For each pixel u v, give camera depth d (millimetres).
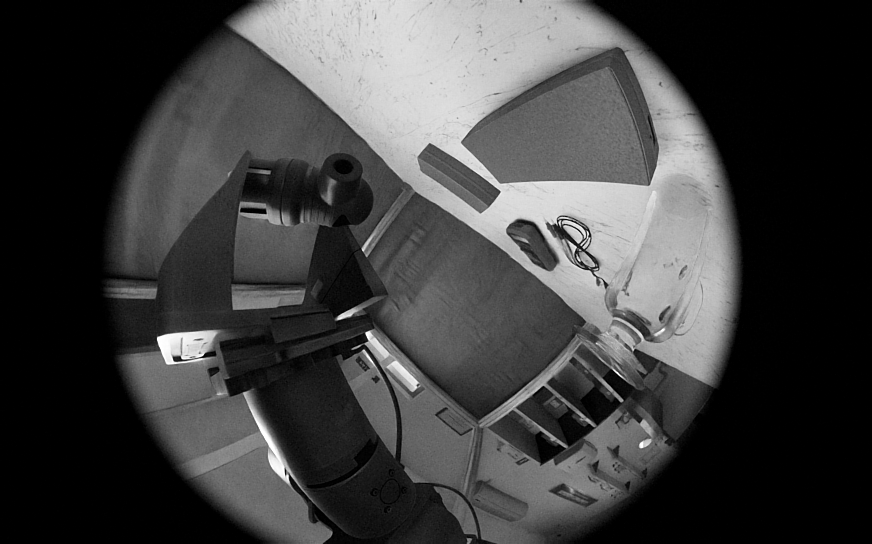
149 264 164
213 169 238
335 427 55
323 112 373
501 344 717
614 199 113
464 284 796
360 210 94
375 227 948
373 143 518
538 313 665
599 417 598
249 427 792
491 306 751
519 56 63
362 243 954
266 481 497
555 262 352
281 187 66
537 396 792
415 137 313
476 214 556
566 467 692
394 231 944
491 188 300
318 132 409
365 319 97
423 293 859
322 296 116
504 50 65
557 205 206
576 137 70
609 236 158
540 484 812
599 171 76
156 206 141
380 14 61
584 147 72
